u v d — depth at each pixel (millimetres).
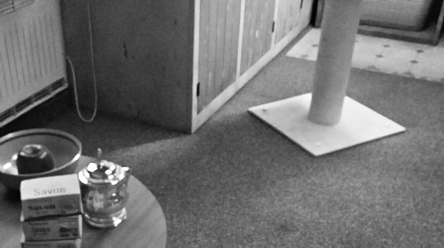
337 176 2051
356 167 2099
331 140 2236
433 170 2079
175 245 1745
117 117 2435
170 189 1991
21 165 1131
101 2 2197
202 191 1980
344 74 2220
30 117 2305
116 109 2430
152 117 2363
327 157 2157
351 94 2602
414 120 2394
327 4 2106
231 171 2083
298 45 3099
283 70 2831
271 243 1750
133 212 1100
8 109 2025
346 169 2088
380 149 2203
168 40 2145
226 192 1974
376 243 1746
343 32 2119
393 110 2470
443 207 1894
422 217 1851
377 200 1929
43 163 1131
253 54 2688
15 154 1216
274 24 2817
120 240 1032
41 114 2361
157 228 1059
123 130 2341
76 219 943
